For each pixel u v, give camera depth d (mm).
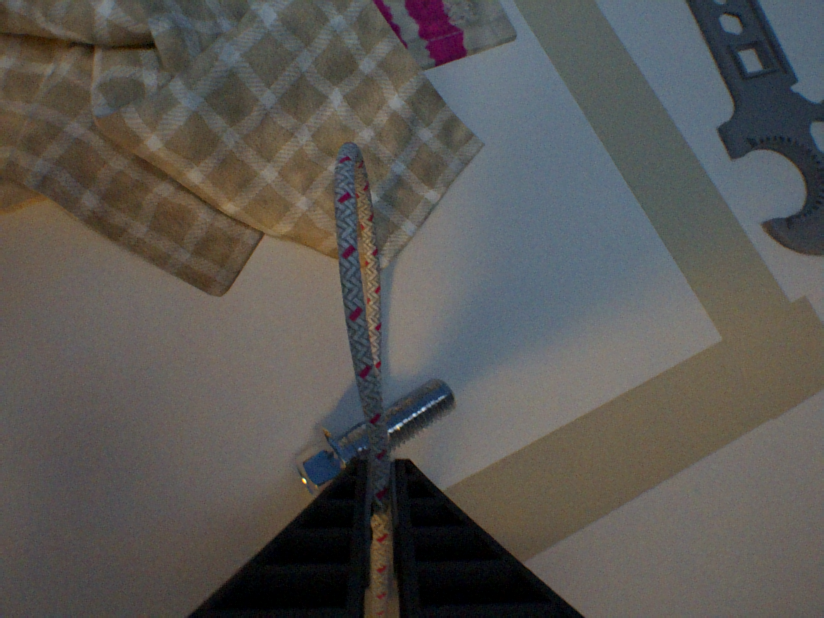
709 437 207
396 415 185
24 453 187
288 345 202
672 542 197
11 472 185
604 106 234
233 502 189
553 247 219
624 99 236
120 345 197
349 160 143
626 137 232
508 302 212
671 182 229
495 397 204
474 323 209
